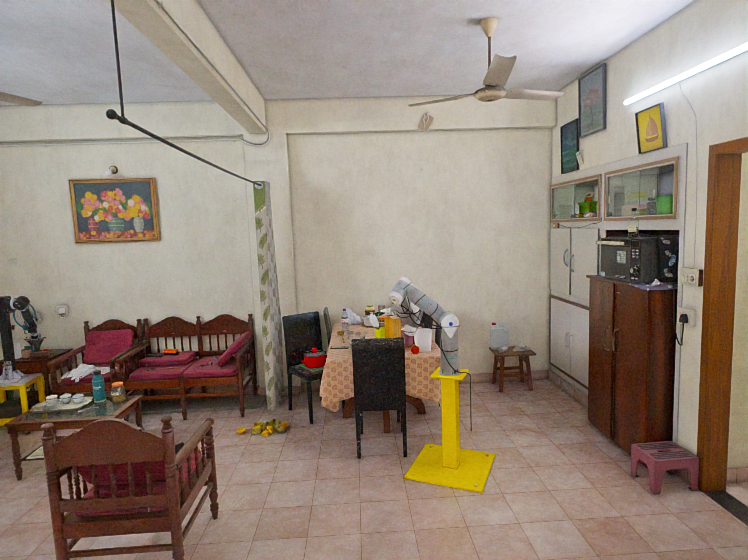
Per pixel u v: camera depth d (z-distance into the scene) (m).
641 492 2.963
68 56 3.353
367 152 4.835
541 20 3.042
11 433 3.340
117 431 2.162
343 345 3.962
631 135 3.527
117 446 2.170
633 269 3.179
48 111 4.537
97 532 2.209
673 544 2.480
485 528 2.667
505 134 4.885
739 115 2.545
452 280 5.022
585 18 3.036
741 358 2.952
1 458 3.750
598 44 3.492
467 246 4.990
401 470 3.339
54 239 4.774
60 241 4.779
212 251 4.865
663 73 3.142
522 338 5.128
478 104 4.730
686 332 3.025
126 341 4.742
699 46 2.812
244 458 3.602
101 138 4.609
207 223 4.832
